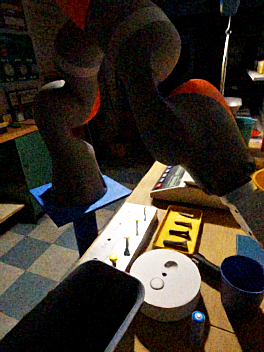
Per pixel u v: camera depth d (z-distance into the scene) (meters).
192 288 0.456
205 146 0.354
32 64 2.577
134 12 0.395
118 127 3.745
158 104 0.349
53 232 2.102
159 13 0.404
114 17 0.405
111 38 0.419
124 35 0.400
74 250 1.882
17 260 1.815
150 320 0.449
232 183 0.353
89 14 0.425
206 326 0.434
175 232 0.659
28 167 2.031
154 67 0.377
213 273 0.516
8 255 1.869
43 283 1.608
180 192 0.777
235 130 0.366
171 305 0.427
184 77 5.998
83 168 0.872
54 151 0.832
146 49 0.379
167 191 0.795
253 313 0.435
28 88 2.640
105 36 0.429
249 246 0.600
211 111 0.349
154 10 0.402
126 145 3.659
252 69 2.156
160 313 0.432
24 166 1.989
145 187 0.930
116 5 0.402
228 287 0.425
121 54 0.413
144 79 0.369
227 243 0.625
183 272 0.492
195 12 5.420
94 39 0.462
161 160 0.386
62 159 0.842
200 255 0.560
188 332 0.426
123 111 3.916
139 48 0.385
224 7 0.931
